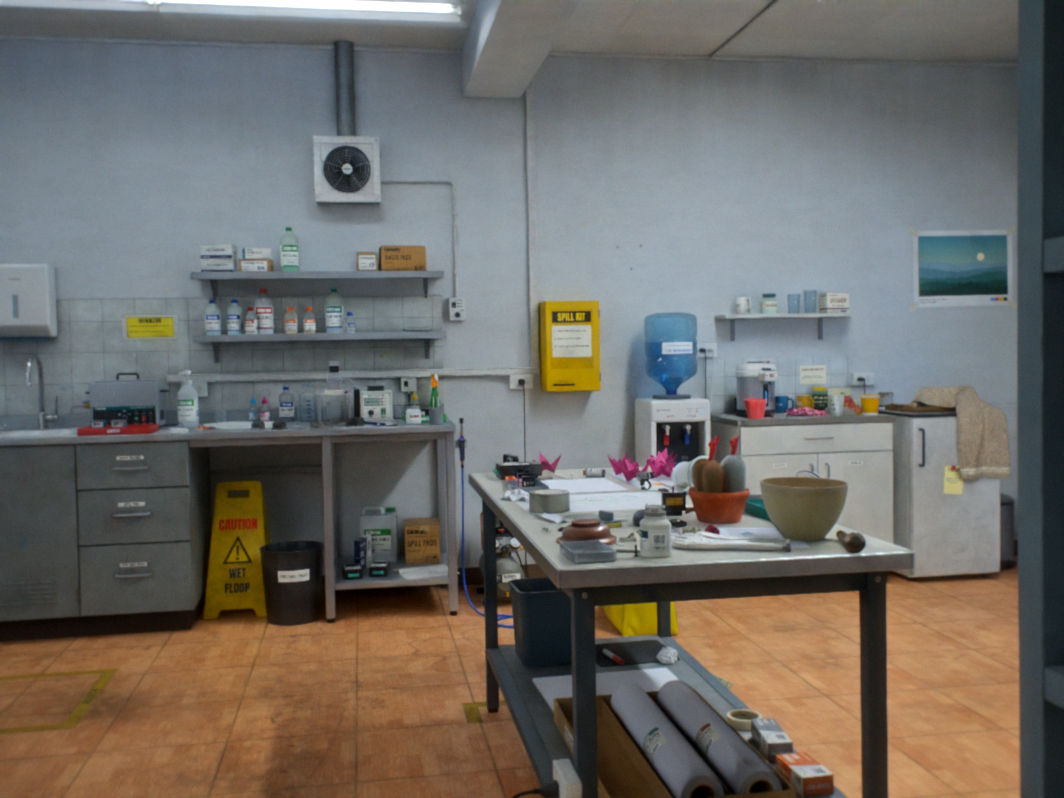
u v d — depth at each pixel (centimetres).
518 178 537.1
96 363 506.3
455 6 441.6
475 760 308.2
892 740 318.3
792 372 563.5
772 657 404.4
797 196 561.8
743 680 377.2
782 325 562.9
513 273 538.4
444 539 532.3
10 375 500.2
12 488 441.7
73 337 504.2
